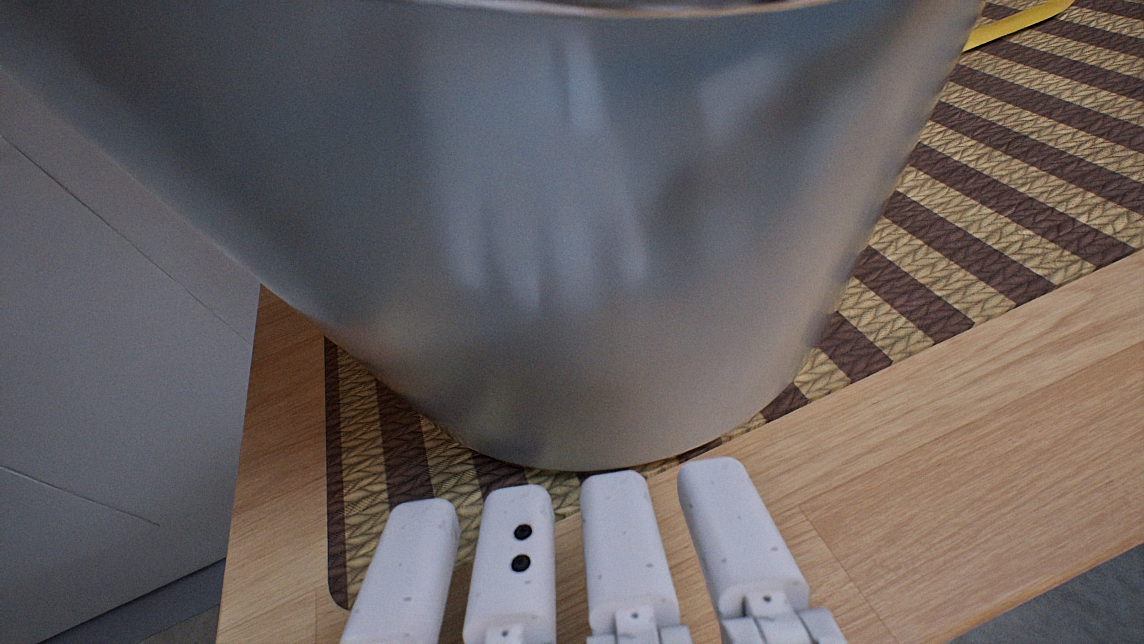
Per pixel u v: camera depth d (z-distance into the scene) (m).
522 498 0.096
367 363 0.134
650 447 0.153
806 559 0.152
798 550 0.154
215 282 0.684
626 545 0.082
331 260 0.084
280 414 0.238
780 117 0.069
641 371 0.114
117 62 0.058
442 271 0.082
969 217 0.219
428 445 0.204
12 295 0.604
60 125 0.514
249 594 0.184
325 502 0.202
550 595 0.080
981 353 0.182
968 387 0.175
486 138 0.061
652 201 0.073
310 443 0.223
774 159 0.075
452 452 0.199
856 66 0.069
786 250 0.096
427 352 0.108
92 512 0.890
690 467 0.097
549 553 0.087
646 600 0.074
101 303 0.646
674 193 0.073
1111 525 0.142
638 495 0.092
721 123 0.066
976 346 0.184
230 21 0.050
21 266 0.586
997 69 0.284
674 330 0.103
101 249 0.603
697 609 0.150
